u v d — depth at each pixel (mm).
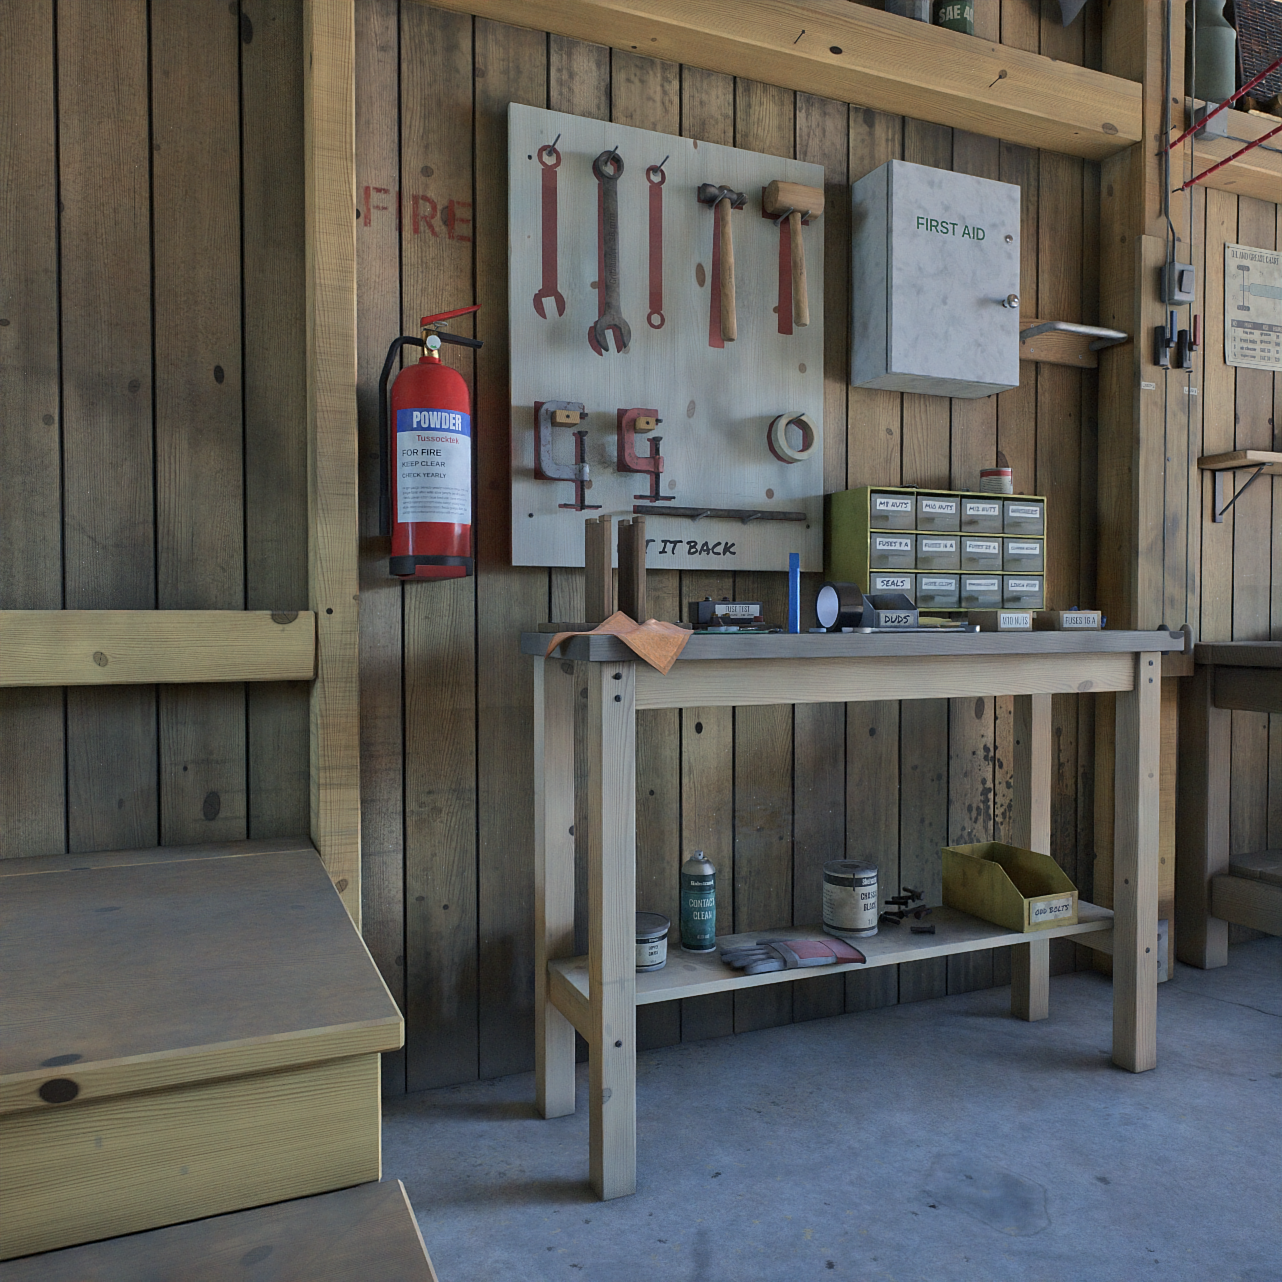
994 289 2347
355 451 1816
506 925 2084
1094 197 2662
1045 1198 1647
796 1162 1757
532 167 2026
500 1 1964
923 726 2483
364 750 1964
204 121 1829
